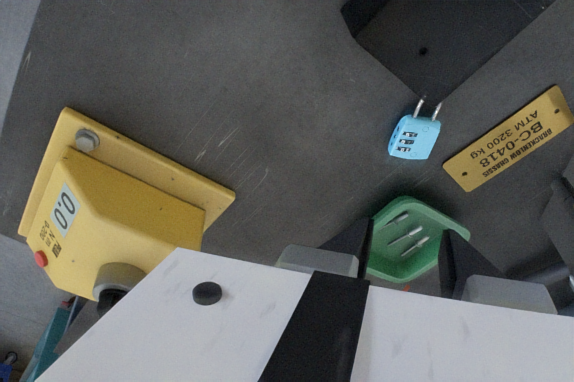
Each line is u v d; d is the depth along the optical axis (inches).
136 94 10.14
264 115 10.80
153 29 8.92
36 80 9.62
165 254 11.11
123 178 11.28
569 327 2.61
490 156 12.05
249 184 12.63
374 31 7.42
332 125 11.12
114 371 2.27
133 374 2.26
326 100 10.53
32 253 73.48
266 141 11.44
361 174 12.51
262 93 10.31
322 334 2.49
